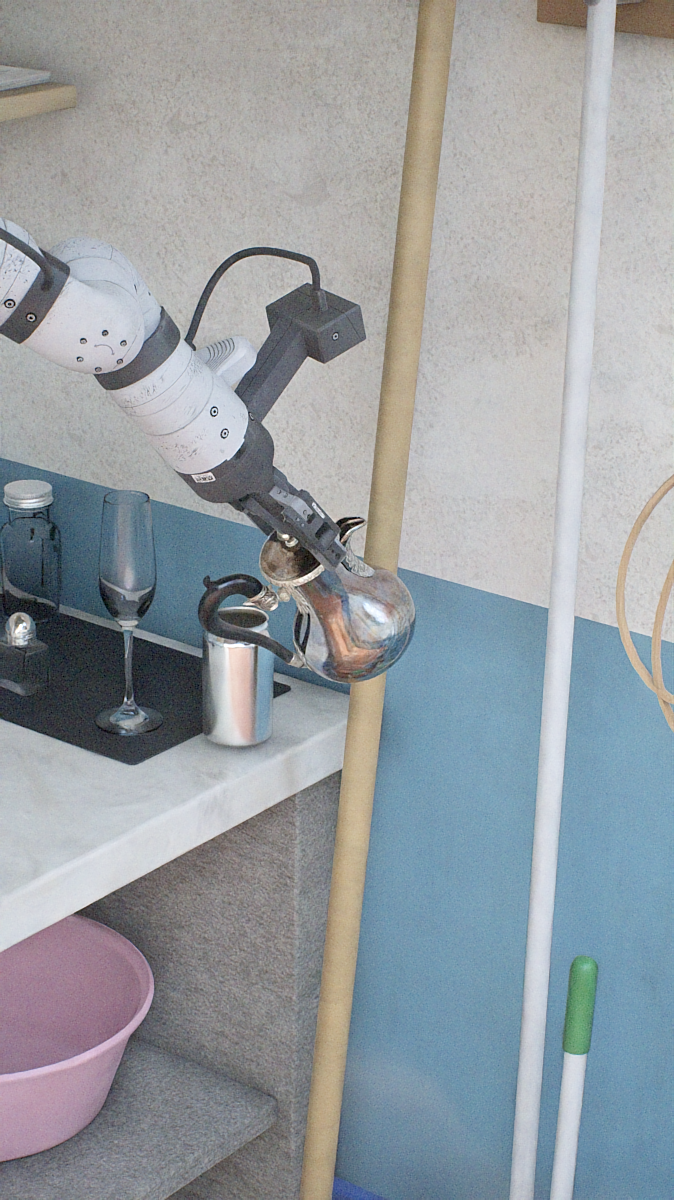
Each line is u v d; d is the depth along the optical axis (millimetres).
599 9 2029
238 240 2445
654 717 2304
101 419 2623
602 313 2218
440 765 2475
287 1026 2576
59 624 2656
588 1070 2469
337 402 2427
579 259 2099
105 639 2620
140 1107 2592
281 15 2339
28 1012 2718
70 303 1799
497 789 2440
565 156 2196
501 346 2293
